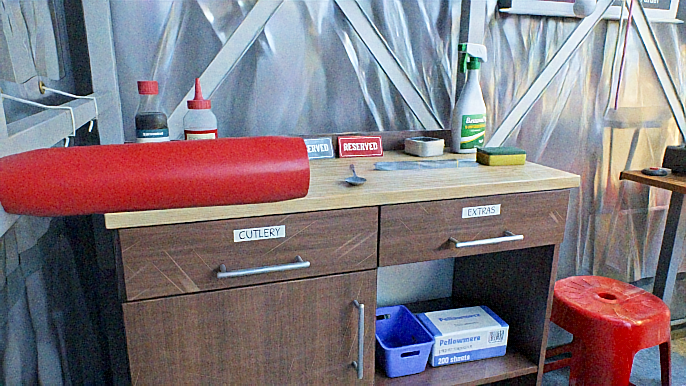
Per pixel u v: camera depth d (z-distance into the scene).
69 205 0.132
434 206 0.901
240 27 1.128
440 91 1.737
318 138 1.154
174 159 0.138
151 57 2.430
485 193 0.923
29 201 0.128
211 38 2.498
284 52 1.542
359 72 1.638
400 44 1.660
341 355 0.918
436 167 1.048
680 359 1.845
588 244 3.044
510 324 1.213
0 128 0.132
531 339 1.142
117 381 1.693
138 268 0.754
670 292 1.897
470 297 1.376
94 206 0.135
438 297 1.454
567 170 2.038
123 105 2.444
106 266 2.616
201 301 0.801
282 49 1.538
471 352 1.132
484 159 1.091
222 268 0.781
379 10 1.607
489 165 1.079
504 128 1.435
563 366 1.623
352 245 0.866
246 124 2.665
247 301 0.828
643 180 1.543
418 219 0.897
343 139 1.169
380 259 0.892
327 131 1.655
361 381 0.949
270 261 0.823
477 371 1.105
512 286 1.193
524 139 1.927
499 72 1.813
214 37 2.501
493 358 1.155
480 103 1.220
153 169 0.136
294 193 0.153
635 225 3.420
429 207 0.898
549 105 1.924
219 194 0.143
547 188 0.969
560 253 2.145
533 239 0.999
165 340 0.798
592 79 1.960
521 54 1.824
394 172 1.006
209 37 2.493
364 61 1.634
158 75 2.461
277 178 0.147
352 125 1.678
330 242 0.850
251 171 0.144
